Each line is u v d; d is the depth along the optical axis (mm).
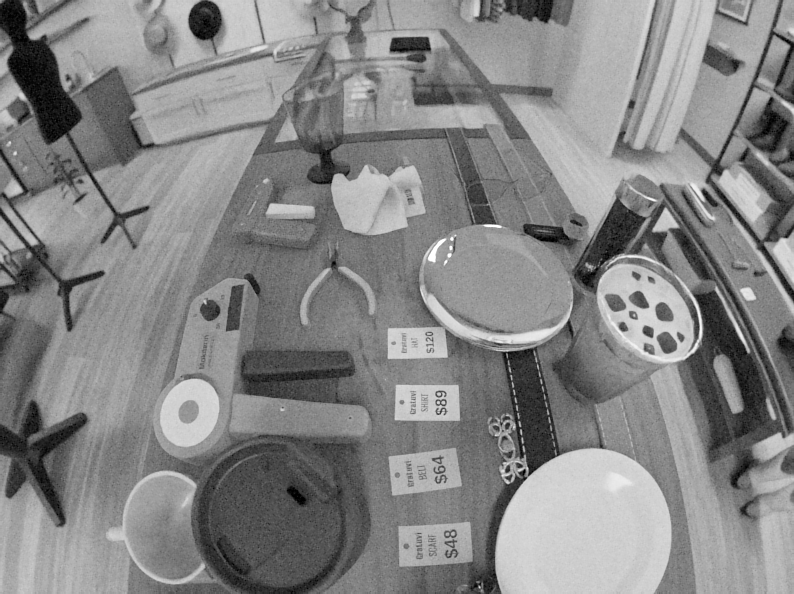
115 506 960
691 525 778
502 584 196
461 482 268
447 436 294
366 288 385
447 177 526
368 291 383
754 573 556
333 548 137
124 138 2653
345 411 279
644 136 1866
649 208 258
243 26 2280
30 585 644
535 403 302
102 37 2040
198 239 1854
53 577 706
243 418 278
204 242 1832
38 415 1178
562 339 343
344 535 138
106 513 936
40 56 919
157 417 273
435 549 233
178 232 1917
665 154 2242
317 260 434
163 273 1711
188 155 2567
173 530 234
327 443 297
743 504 751
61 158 2462
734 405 847
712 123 2005
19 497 896
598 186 1942
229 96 2440
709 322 1113
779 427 588
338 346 358
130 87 2540
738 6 1200
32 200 2744
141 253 1838
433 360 342
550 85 2761
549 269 390
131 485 1022
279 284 414
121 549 855
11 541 746
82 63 2177
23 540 770
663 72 1483
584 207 1816
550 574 202
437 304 369
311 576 129
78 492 972
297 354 319
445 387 322
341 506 149
